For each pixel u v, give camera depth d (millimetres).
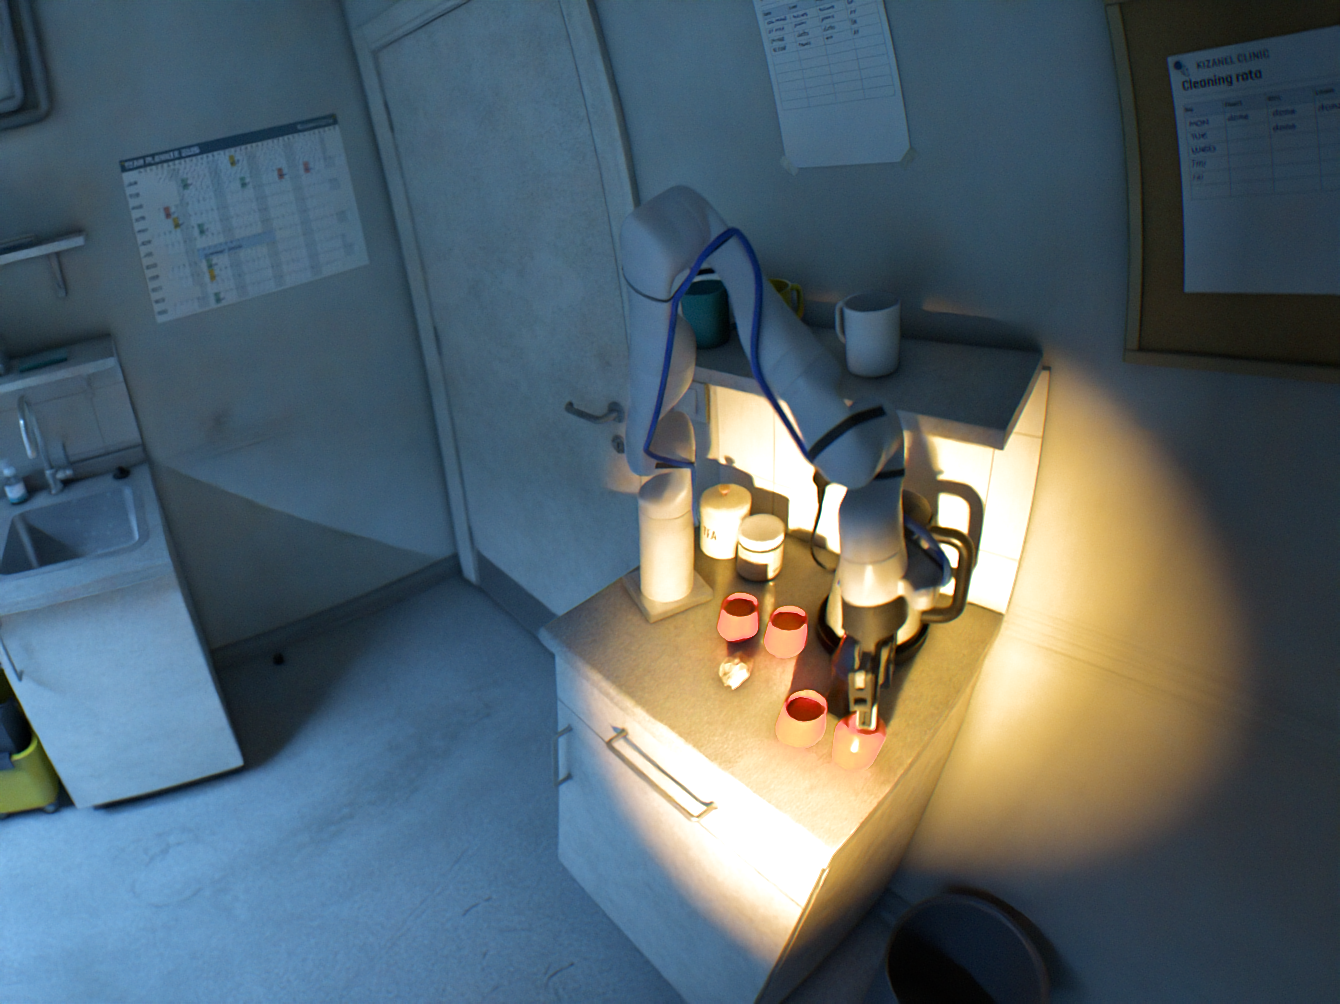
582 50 1166
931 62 531
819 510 698
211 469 2016
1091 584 274
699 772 485
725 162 902
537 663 1579
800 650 564
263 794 1337
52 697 1290
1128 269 285
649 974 508
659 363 690
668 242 604
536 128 1376
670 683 631
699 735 523
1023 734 291
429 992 636
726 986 335
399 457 2172
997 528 424
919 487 560
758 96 814
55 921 927
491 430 1821
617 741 678
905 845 377
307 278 2132
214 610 1980
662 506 783
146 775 1320
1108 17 285
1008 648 362
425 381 2213
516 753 1262
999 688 354
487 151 1586
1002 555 408
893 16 571
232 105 2112
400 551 2153
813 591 650
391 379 2182
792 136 765
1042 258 404
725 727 514
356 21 2151
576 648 776
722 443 956
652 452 764
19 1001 673
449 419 2072
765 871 355
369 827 1150
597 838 710
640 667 685
